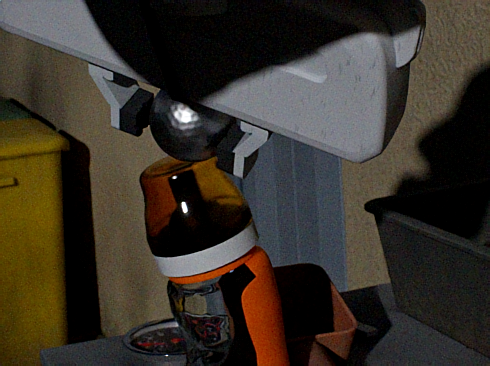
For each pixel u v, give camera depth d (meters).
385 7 0.445
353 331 0.701
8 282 2.968
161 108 0.542
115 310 3.100
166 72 0.498
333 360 0.707
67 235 3.577
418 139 1.408
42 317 3.026
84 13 0.503
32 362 3.046
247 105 0.495
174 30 0.486
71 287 3.642
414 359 0.760
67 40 0.519
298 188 1.793
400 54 0.457
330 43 0.451
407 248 0.807
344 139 0.482
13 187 2.914
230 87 0.492
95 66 0.535
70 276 3.630
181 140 0.540
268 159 1.894
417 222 0.782
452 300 0.768
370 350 0.782
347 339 0.701
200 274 0.594
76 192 3.353
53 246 2.993
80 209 3.334
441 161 1.363
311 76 0.470
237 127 0.545
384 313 0.853
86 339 3.241
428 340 0.792
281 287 0.775
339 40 0.448
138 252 2.772
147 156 2.573
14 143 2.892
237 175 0.542
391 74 0.459
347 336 0.700
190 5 0.457
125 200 2.818
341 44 0.449
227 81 0.491
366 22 0.444
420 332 0.808
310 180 1.744
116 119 0.555
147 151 2.567
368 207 0.834
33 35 0.528
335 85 0.465
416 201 0.861
